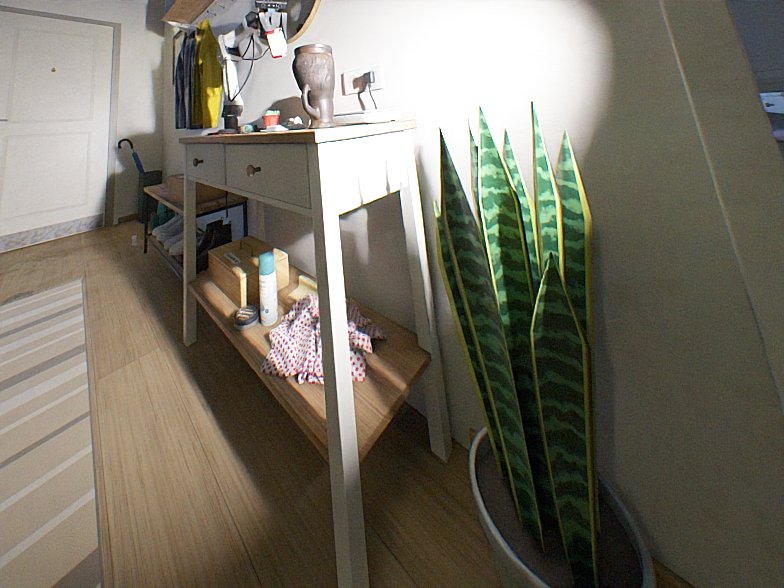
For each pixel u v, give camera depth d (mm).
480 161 469
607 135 510
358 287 921
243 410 789
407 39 830
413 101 806
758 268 384
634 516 464
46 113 2429
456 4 727
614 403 487
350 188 587
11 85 2314
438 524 539
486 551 502
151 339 1096
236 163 802
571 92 550
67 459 700
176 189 1476
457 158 706
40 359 1035
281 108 1319
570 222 459
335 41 1064
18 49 2381
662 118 463
